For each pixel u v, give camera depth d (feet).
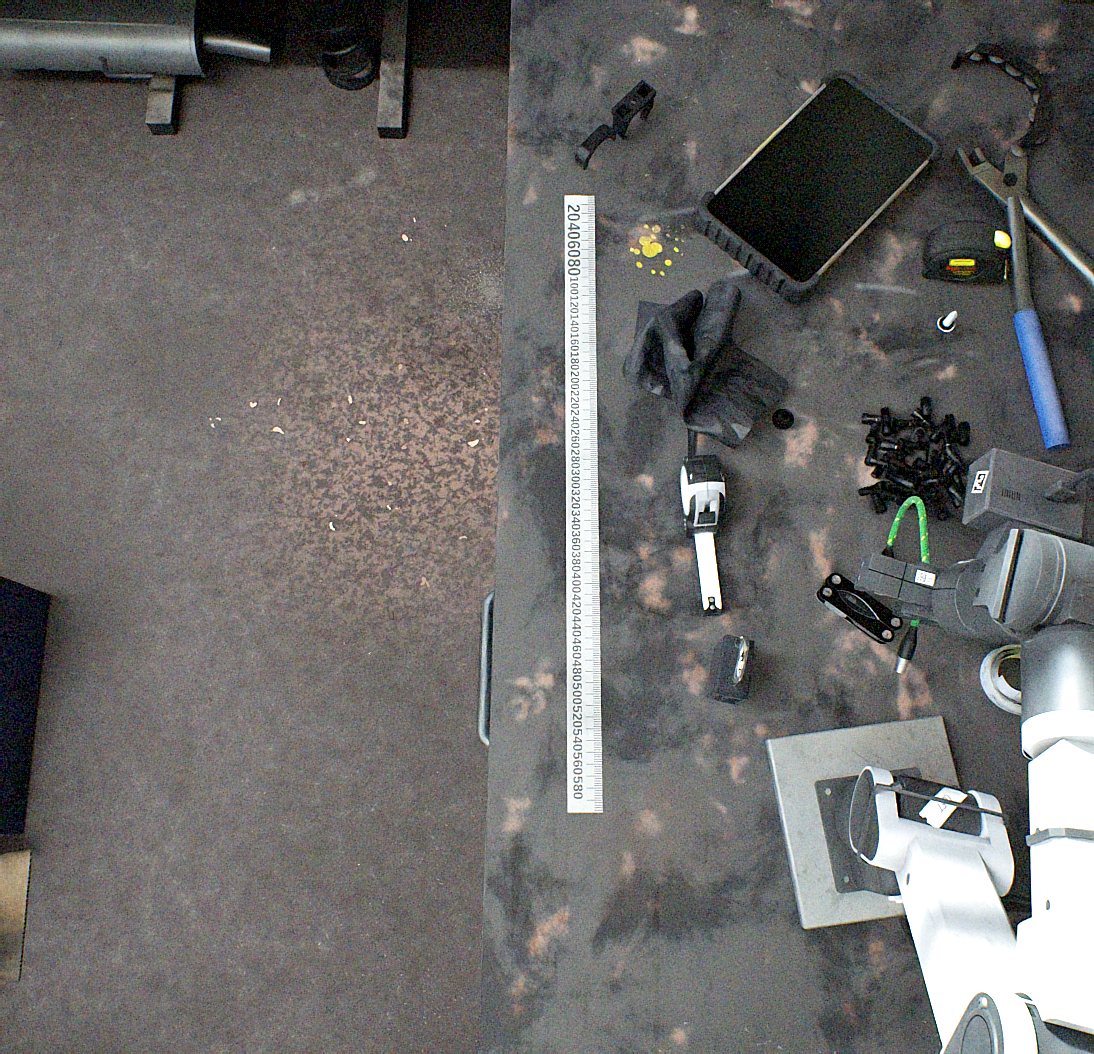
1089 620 1.900
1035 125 3.520
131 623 6.134
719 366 3.332
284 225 6.797
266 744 5.954
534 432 3.311
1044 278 3.441
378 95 7.043
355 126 6.983
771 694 3.097
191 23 6.560
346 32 7.170
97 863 5.797
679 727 3.073
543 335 3.396
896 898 2.789
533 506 3.248
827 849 2.942
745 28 3.692
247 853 5.806
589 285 3.437
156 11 6.573
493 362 6.549
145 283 6.693
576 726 3.071
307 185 6.871
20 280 6.700
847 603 3.121
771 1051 2.856
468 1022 5.585
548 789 3.030
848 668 3.117
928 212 3.504
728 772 3.041
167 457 6.394
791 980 2.900
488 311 6.638
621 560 3.202
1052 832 1.733
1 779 5.609
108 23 6.545
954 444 3.295
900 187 3.394
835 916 2.897
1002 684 3.028
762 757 3.051
